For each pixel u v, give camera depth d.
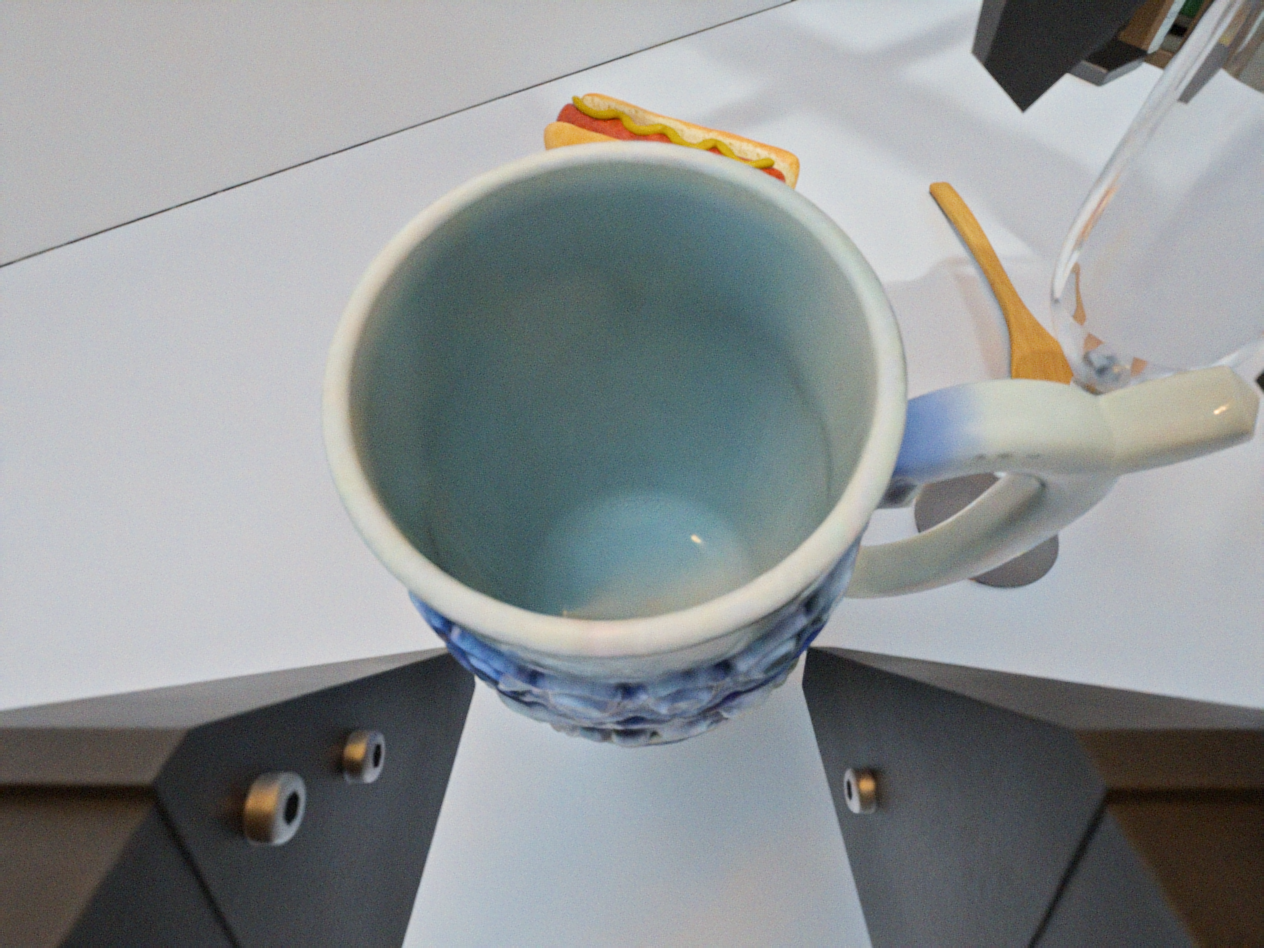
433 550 0.098
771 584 0.071
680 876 0.218
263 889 0.065
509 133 0.482
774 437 0.143
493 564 0.164
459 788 0.233
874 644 0.264
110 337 0.360
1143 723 0.055
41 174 0.378
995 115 0.502
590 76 0.532
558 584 0.203
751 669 0.094
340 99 0.446
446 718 0.125
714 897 0.215
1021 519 0.125
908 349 0.359
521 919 0.211
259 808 0.062
